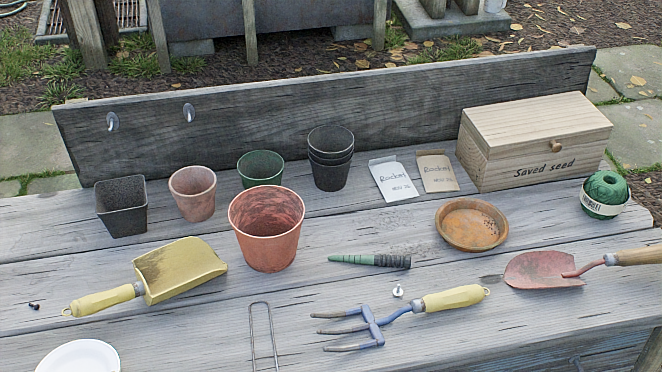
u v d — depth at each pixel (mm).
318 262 1184
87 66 3161
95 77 3129
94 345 1024
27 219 1254
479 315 1101
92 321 1088
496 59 1341
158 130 1267
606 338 1142
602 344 1153
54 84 3053
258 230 1218
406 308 1076
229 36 3442
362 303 1117
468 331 1076
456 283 1151
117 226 1195
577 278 1164
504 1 3452
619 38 3491
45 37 3335
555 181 1373
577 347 1139
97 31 3060
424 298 1084
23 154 2686
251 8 3049
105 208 1235
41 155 2684
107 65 3199
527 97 1425
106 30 3172
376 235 1239
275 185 1174
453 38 3458
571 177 1377
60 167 2629
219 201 1299
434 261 1193
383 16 3233
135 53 3299
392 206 1296
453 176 1355
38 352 1035
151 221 1254
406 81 1323
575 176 1379
